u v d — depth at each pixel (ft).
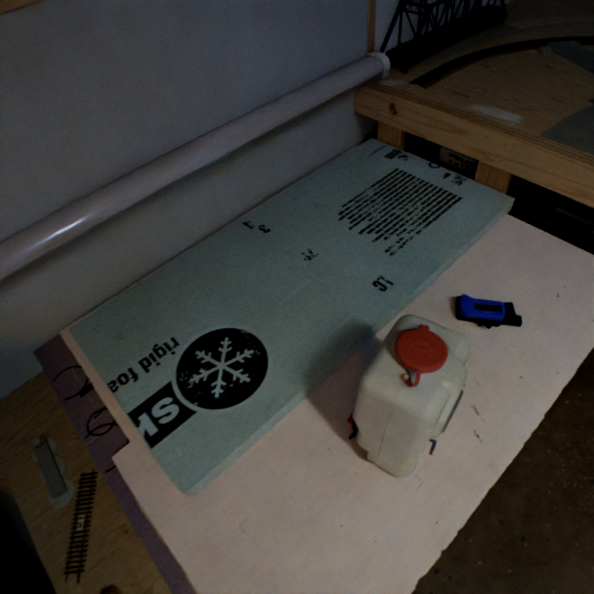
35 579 3.649
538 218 2.851
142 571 1.761
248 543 1.586
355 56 2.886
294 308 2.193
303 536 1.585
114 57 1.844
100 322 2.258
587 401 4.721
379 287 2.232
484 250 2.470
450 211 2.576
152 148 2.229
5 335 2.212
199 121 2.336
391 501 1.637
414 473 1.697
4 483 2.211
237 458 1.800
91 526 1.899
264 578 1.504
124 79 1.930
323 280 2.302
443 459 1.722
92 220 1.987
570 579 3.643
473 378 1.945
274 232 2.599
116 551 1.821
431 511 1.598
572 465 4.290
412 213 2.596
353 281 2.276
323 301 2.206
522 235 2.522
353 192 2.788
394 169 2.918
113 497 1.979
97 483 2.030
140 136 2.145
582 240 2.690
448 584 3.737
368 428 1.523
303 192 2.840
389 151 3.073
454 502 1.610
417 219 2.553
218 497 1.708
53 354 2.318
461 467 1.693
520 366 1.960
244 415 1.831
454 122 2.604
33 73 1.660
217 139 2.275
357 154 3.085
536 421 1.782
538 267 2.345
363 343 2.100
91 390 2.143
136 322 2.234
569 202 3.085
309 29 2.494
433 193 2.706
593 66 2.775
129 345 2.138
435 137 2.782
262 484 1.727
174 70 2.072
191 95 2.214
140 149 2.185
